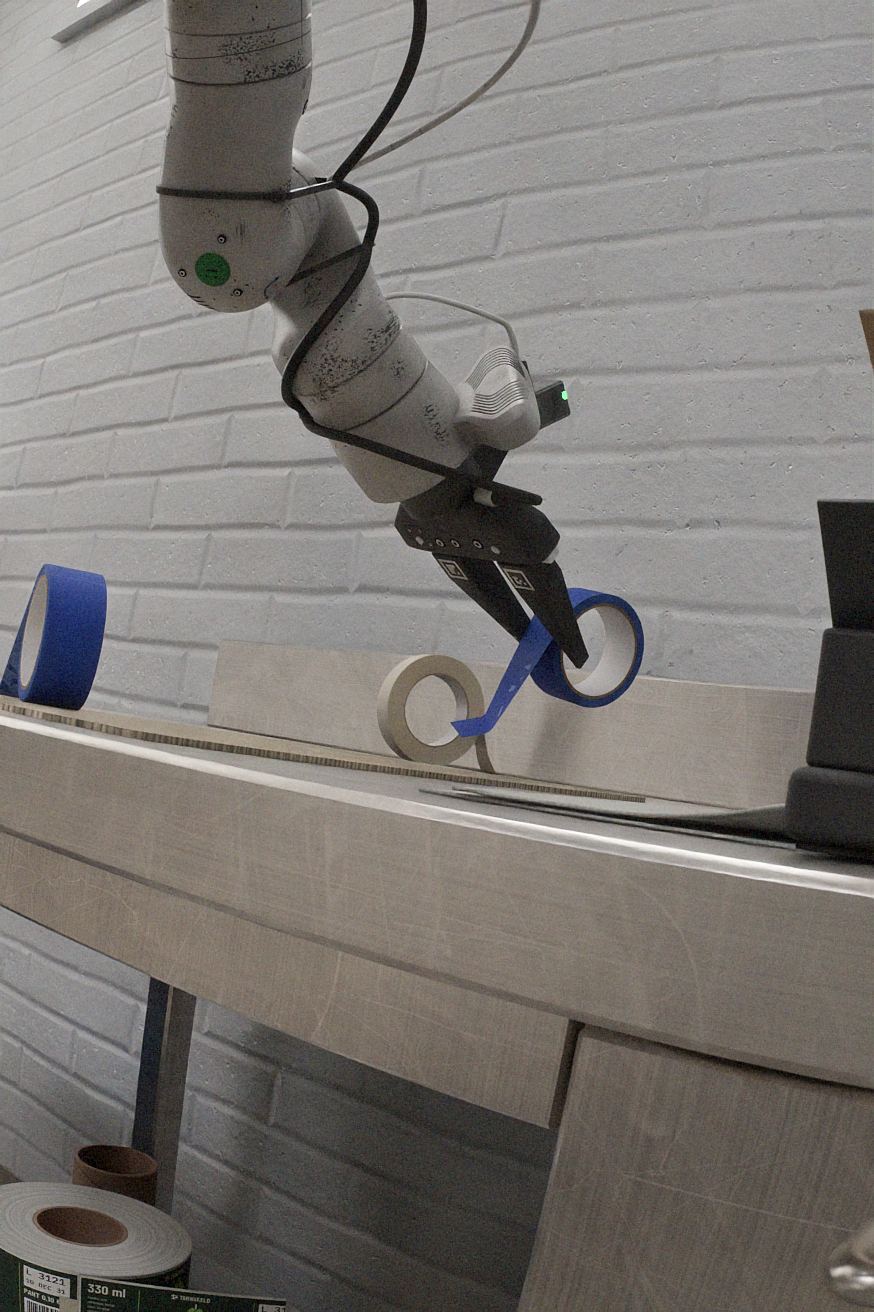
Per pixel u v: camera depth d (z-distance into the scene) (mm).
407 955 267
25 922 1616
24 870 442
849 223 987
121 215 1787
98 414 1705
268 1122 1254
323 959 336
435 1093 1119
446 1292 1061
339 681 1187
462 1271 1055
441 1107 1112
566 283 1188
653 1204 242
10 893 447
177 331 1613
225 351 1532
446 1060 302
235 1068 1300
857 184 985
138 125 1824
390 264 1360
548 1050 284
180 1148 1339
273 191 517
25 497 1802
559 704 1018
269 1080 1263
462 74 1345
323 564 1342
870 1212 208
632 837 257
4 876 451
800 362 1004
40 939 1586
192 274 545
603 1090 256
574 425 1153
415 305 1322
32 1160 1537
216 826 315
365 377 600
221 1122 1301
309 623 1340
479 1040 297
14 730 388
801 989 206
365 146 535
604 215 1171
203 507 1500
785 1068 207
